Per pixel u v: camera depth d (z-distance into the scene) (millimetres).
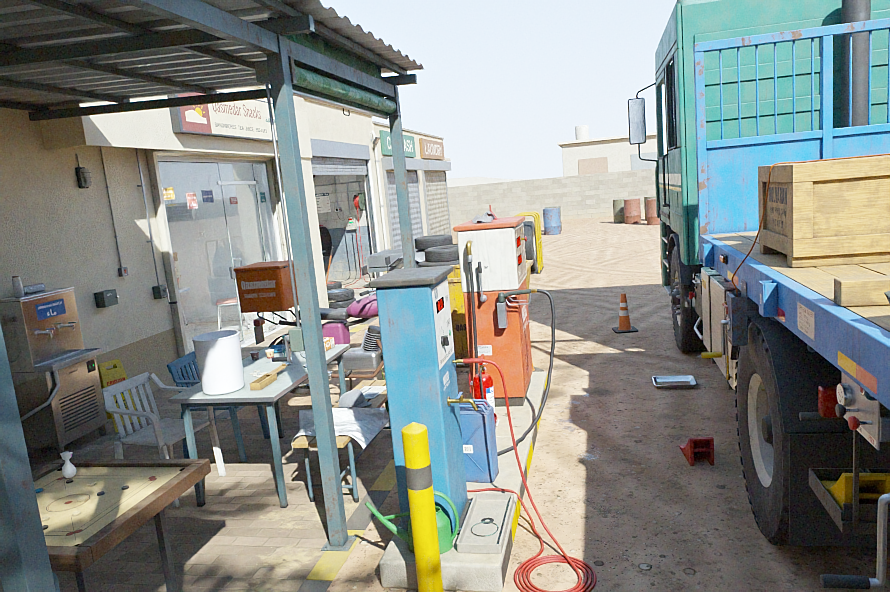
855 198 2925
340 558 3578
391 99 5122
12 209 5647
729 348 4210
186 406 4254
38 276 5872
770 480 3354
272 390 4186
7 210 5599
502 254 5071
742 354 3604
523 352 5270
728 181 4702
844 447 2751
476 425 3930
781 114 5630
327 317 6231
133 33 3362
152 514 2830
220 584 3442
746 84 5643
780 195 3222
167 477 3117
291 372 4584
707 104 5733
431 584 2978
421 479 2896
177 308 7627
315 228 10688
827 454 2770
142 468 3256
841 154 4525
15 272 5643
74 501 2945
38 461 5473
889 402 1721
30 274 5791
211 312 11385
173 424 4724
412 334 3264
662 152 7806
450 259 12024
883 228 2923
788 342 3002
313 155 11770
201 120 7497
